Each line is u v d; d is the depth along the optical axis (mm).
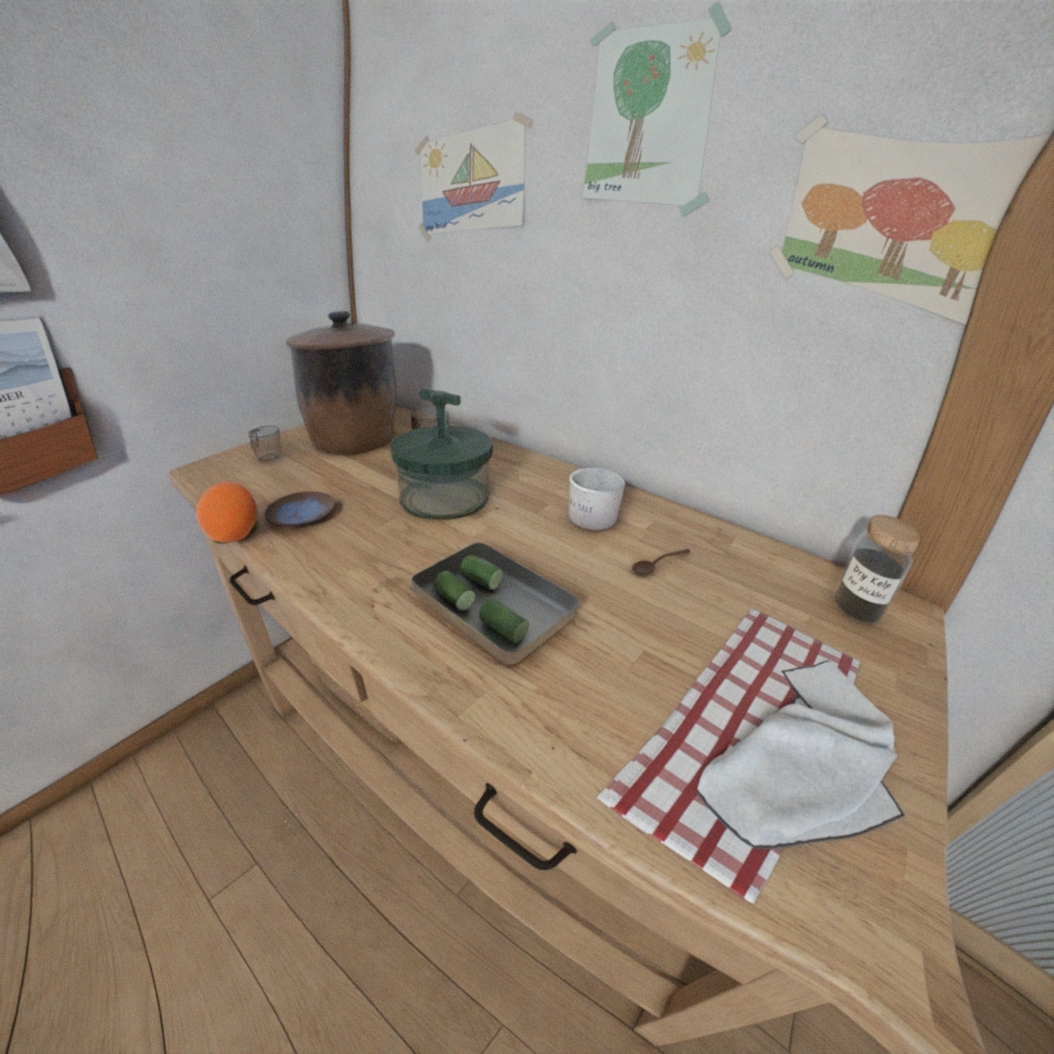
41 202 641
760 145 578
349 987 762
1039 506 523
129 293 820
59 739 949
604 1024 736
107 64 646
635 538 801
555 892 814
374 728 1116
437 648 567
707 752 454
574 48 655
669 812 398
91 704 1012
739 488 838
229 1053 654
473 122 841
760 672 549
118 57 652
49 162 634
